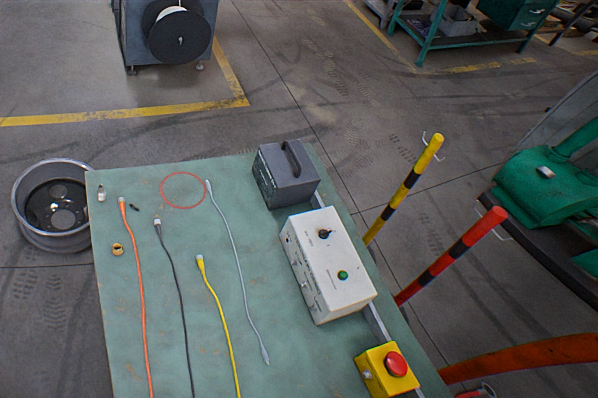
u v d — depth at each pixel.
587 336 0.748
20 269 1.651
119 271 0.889
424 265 1.713
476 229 1.038
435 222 1.925
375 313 0.791
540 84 3.089
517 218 1.855
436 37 3.193
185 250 0.949
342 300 0.744
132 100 2.654
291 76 2.962
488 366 0.919
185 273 0.897
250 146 2.395
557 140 1.875
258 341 0.754
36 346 1.364
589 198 1.598
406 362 0.657
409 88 2.927
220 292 0.857
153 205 1.054
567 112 1.827
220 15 3.592
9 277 1.607
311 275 0.814
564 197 1.638
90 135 2.384
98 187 1.022
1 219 1.857
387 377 0.636
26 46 3.043
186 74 2.905
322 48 3.291
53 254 1.743
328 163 2.303
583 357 0.761
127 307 0.814
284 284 0.874
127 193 1.079
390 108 2.726
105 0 3.674
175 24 2.390
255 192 1.105
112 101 2.633
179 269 0.905
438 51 3.414
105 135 2.394
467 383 1.331
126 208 1.040
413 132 2.528
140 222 1.008
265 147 1.104
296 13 3.731
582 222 1.696
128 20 2.572
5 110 2.482
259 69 3.006
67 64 2.903
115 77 2.826
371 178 2.207
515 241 1.820
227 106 2.666
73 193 1.997
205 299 0.841
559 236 1.794
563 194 1.644
